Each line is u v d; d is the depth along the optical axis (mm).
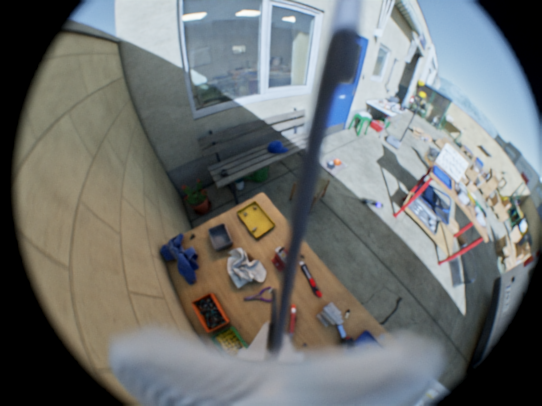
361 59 2038
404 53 2649
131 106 767
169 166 1444
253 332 429
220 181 1488
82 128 210
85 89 193
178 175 1592
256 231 729
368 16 1339
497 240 1191
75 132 173
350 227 1721
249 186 2046
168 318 313
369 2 1102
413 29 1816
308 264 638
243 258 623
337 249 1539
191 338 332
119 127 529
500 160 2409
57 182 98
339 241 1601
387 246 1546
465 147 4243
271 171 2257
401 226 1728
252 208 813
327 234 1656
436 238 1348
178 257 512
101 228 240
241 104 1568
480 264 1030
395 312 1008
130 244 362
